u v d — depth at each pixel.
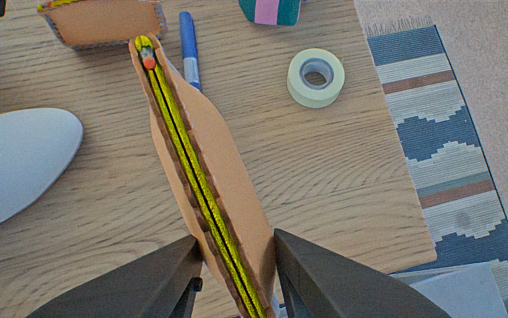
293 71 0.413
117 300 0.083
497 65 1.358
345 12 0.458
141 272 0.098
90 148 0.391
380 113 0.436
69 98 0.399
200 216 0.115
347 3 0.461
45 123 0.358
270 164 0.409
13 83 0.395
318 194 0.408
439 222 1.208
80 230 0.374
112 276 0.095
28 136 0.351
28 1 0.415
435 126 1.275
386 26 1.335
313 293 0.096
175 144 0.116
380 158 0.425
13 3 0.413
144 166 0.393
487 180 1.257
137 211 0.383
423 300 0.084
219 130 0.135
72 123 0.367
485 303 0.591
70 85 0.402
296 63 0.415
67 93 0.399
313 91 0.411
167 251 0.115
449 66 1.330
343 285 0.092
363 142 0.426
